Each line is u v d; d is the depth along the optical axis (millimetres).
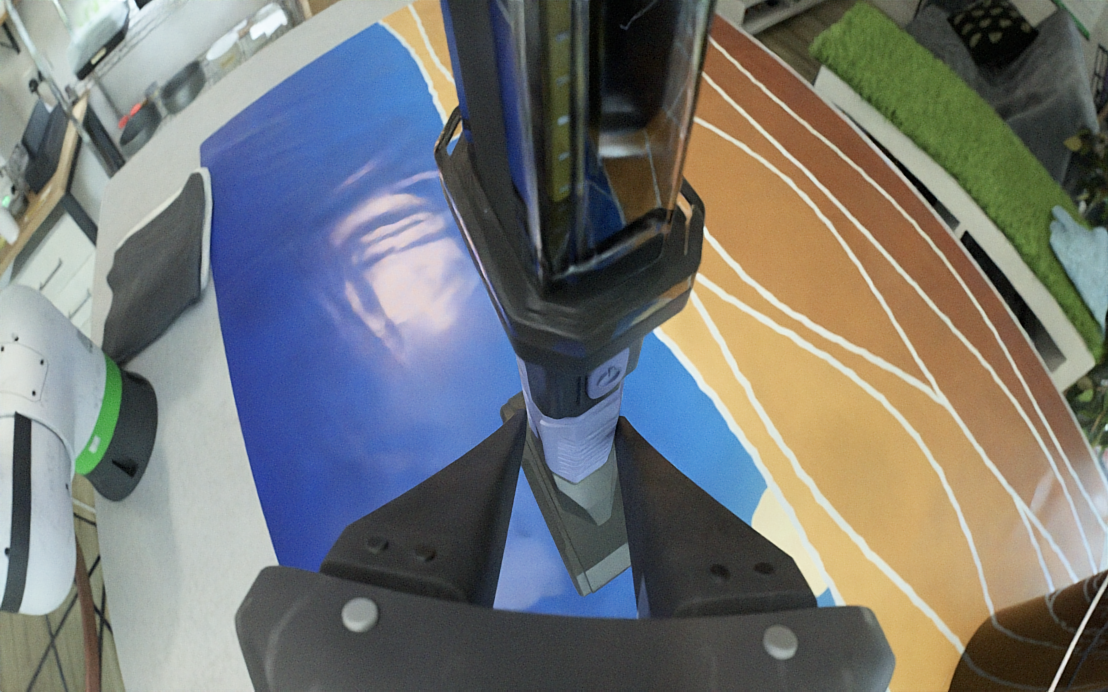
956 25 1540
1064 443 383
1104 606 143
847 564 371
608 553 210
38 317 276
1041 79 807
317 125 666
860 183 580
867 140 625
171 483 423
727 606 74
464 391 466
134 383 437
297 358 488
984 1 1389
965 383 439
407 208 573
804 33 2184
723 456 427
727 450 429
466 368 476
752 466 421
